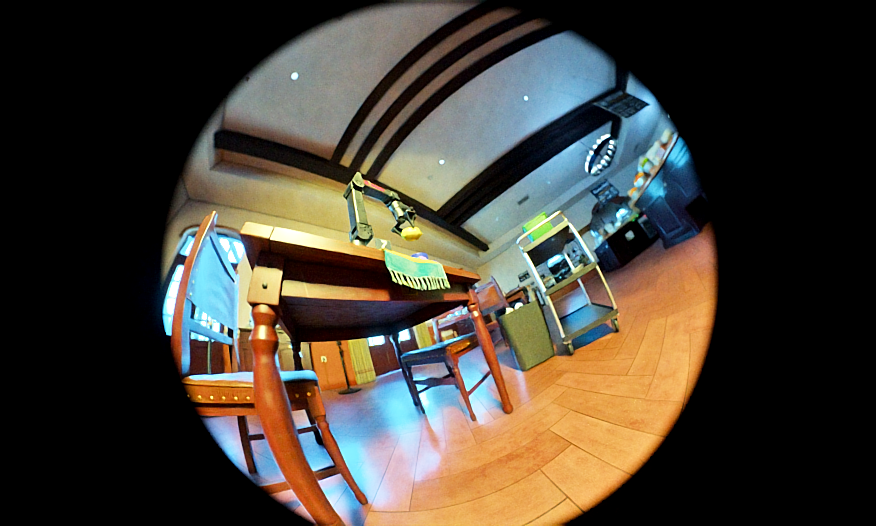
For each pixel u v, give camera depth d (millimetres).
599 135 1928
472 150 2815
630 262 1684
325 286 263
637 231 1672
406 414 737
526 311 996
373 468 222
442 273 494
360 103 1247
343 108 1198
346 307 543
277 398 89
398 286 424
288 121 838
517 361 930
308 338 629
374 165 2356
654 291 380
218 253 158
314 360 1633
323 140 1539
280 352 1048
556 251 1243
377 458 286
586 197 4629
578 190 4369
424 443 396
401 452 336
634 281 833
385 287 388
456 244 6143
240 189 918
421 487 149
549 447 175
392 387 1541
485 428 417
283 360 1028
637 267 1079
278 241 169
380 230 3835
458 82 1178
